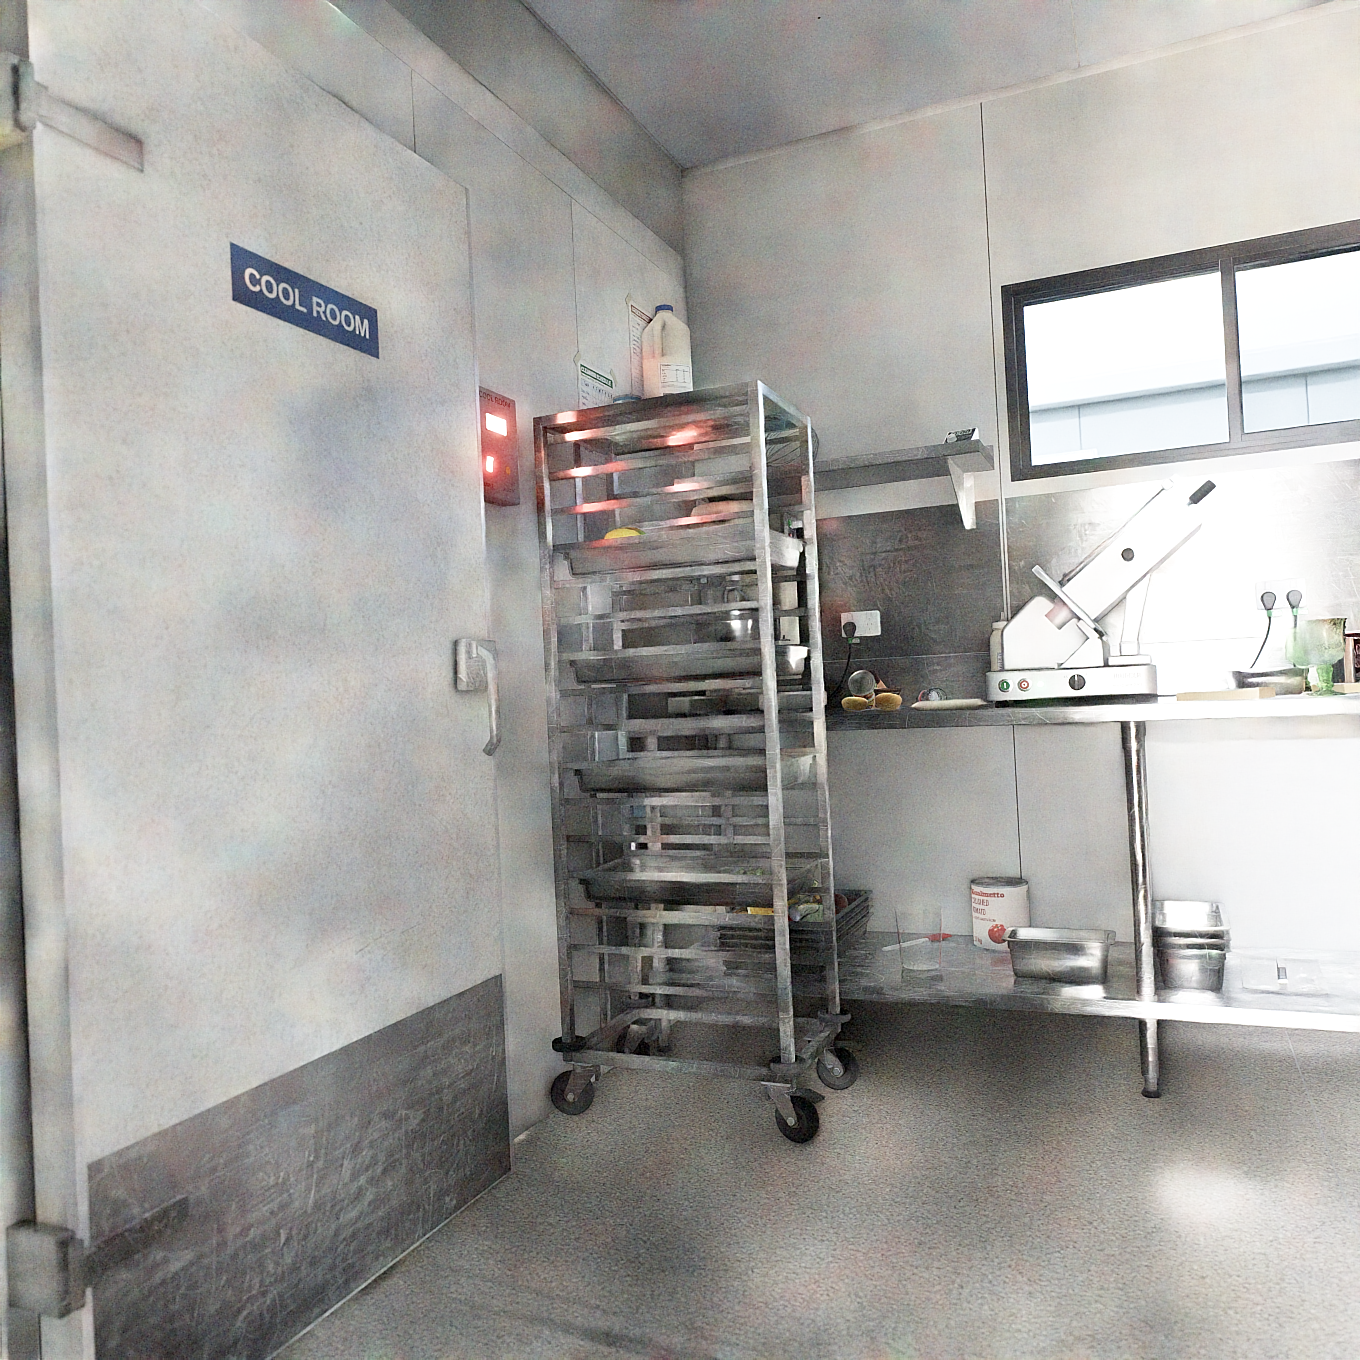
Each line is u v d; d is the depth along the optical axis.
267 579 1.697
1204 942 2.543
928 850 3.308
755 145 3.479
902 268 3.324
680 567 2.480
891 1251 1.876
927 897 3.311
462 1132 2.085
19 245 1.383
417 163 2.106
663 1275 1.834
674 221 3.539
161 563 1.517
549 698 2.548
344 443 1.875
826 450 3.424
